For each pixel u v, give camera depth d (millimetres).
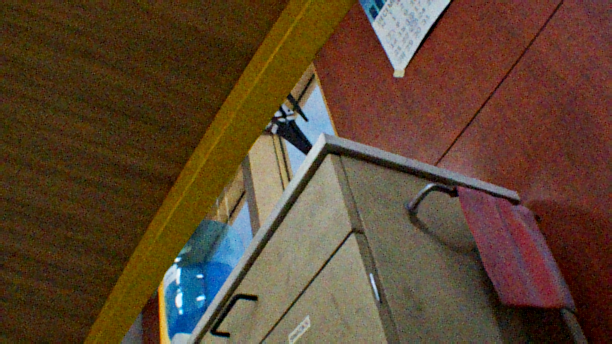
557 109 990
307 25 446
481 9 1244
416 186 859
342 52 1812
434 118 1320
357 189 775
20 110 485
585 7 965
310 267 780
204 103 524
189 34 471
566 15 1007
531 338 722
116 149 540
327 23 448
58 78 472
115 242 631
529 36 1091
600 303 814
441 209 847
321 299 735
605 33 913
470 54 1250
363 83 1650
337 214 750
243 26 476
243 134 512
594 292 830
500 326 709
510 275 669
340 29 1863
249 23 475
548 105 1012
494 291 760
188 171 553
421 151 1337
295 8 449
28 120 494
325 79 1876
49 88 476
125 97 501
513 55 1124
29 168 533
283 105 1208
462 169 1195
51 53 453
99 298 698
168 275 1643
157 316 3069
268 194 2463
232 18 469
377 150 858
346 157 820
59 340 753
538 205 985
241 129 507
